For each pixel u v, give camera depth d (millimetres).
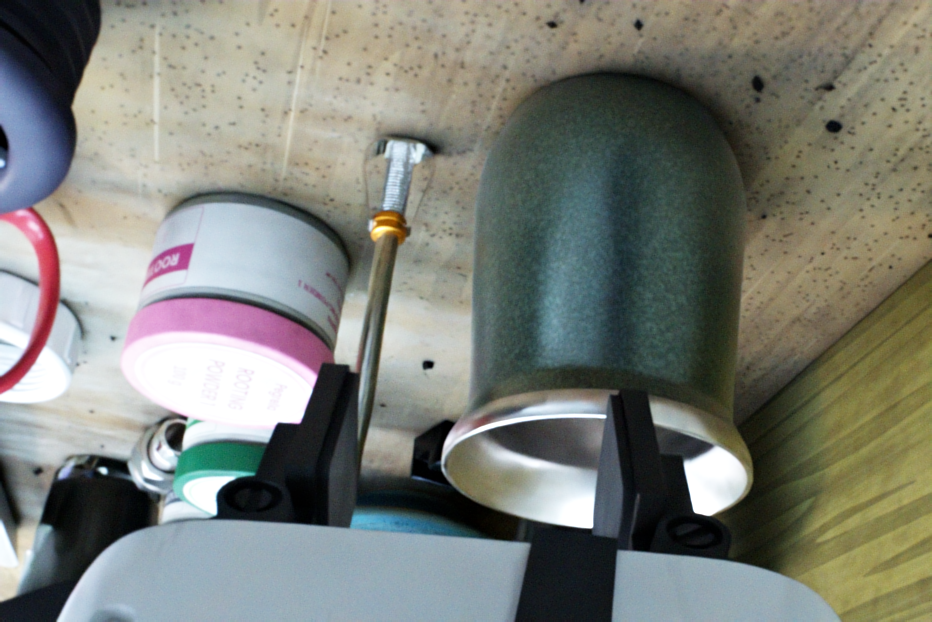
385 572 131
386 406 513
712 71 296
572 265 268
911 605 347
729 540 173
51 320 339
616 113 283
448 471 283
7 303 407
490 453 301
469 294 415
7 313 406
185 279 343
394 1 276
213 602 122
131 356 349
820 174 335
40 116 213
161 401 382
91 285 420
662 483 181
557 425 321
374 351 301
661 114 286
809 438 439
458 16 281
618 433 197
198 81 306
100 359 484
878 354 397
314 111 319
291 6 278
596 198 273
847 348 421
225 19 282
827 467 420
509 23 282
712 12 275
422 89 309
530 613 125
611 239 269
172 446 554
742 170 336
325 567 131
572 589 131
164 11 279
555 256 270
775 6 271
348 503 206
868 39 279
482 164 341
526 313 268
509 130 298
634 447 191
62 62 225
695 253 276
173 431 538
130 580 124
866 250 372
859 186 339
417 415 522
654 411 249
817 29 277
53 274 344
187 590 124
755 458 486
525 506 313
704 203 283
